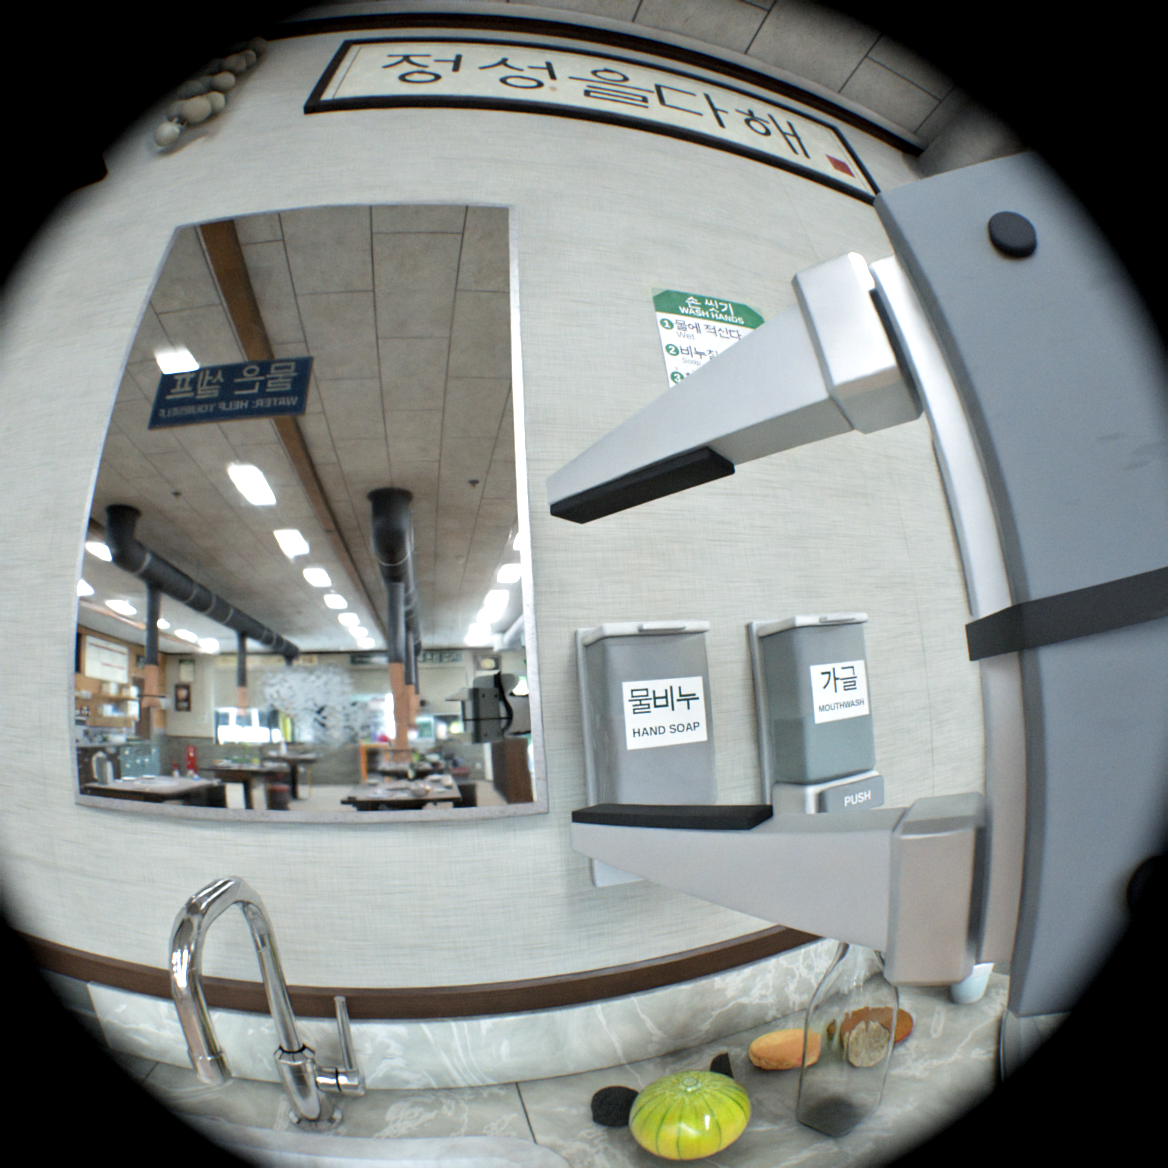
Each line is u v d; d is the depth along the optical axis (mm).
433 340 569
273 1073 370
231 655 460
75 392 474
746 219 772
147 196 543
